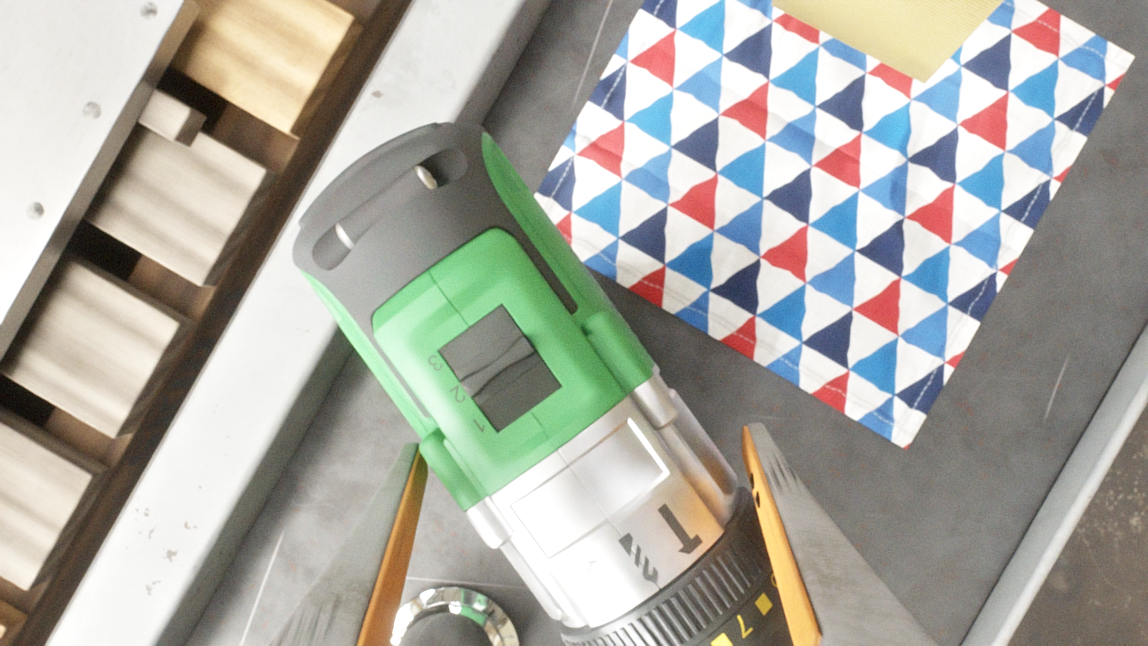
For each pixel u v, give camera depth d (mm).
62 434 936
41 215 827
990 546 404
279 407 359
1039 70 403
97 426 897
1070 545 1018
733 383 406
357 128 358
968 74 403
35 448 898
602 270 406
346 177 193
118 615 360
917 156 404
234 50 895
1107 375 403
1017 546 404
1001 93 403
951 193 403
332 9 893
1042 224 404
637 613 182
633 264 406
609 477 179
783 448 405
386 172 187
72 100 827
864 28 237
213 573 385
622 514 178
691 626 181
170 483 360
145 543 360
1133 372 391
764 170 405
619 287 407
